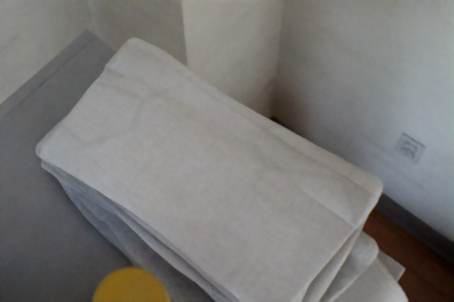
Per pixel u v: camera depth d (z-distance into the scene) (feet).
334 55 6.264
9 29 5.604
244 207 1.952
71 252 2.297
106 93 2.275
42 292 2.228
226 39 5.801
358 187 1.965
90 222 2.340
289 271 1.836
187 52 5.362
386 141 6.555
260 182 1.994
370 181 1.979
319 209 1.931
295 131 7.856
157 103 2.212
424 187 6.583
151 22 5.477
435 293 6.881
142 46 2.378
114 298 1.196
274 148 2.070
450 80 5.303
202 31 5.359
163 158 2.090
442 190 6.384
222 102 2.195
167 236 1.946
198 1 5.029
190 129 2.138
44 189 2.456
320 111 7.126
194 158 2.073
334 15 5.870
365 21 5.610
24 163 2.534
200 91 2.224
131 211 2.011
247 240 1.898
